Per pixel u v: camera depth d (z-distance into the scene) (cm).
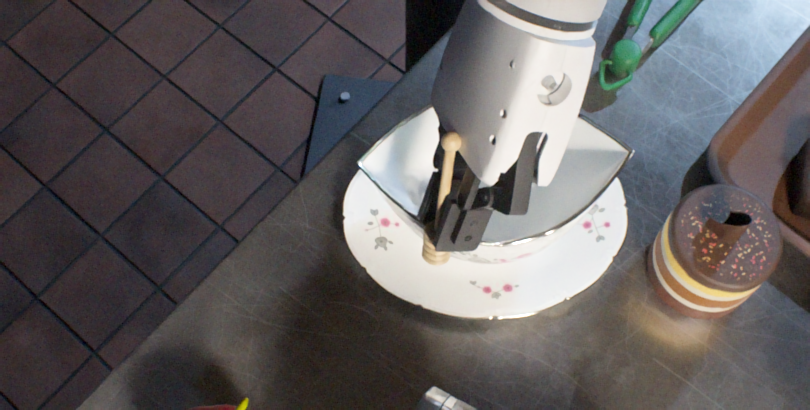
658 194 78.6
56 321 167.3
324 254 76.4
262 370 72.5
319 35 191.7
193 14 193.7
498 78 53.0
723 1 86.5
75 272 171.0
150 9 194.2
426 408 57.3
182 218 175.4
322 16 193.7
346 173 79.3
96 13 193.8
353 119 182.3
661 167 79.6
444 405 57.5
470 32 55.6
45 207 176.2
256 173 179.2
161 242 173.5
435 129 72.9
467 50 55.9
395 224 76.5
